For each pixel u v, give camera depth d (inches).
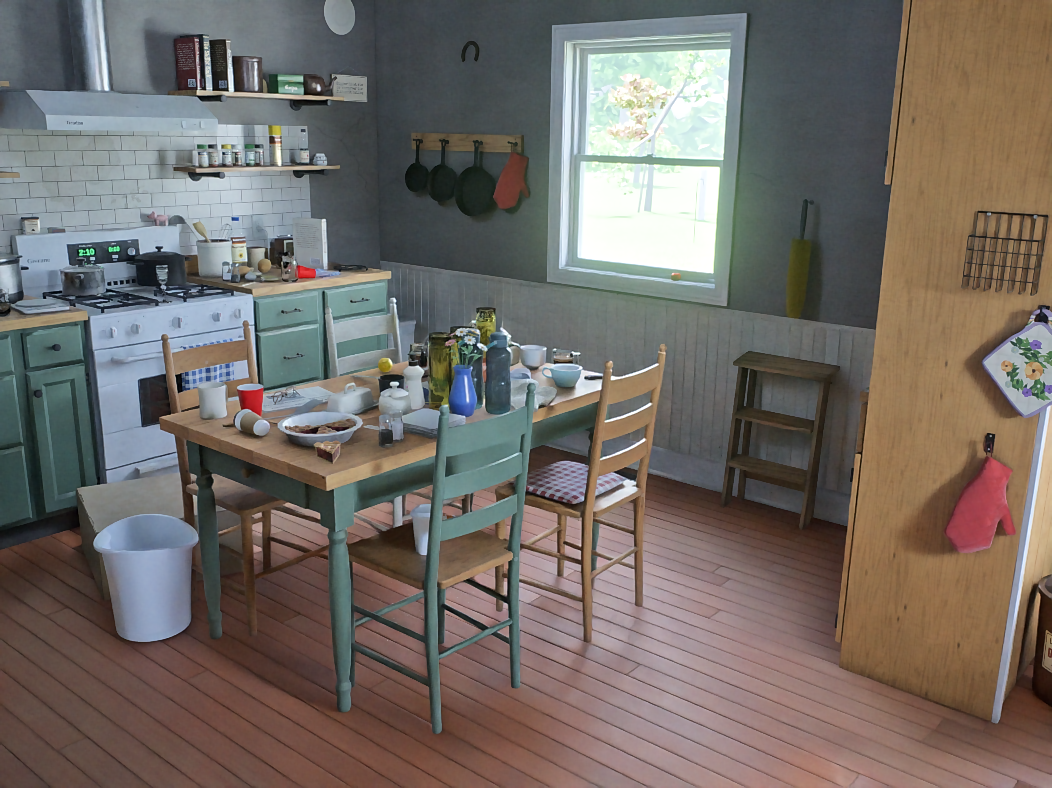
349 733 108.61
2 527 150.71
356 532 162.34
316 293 188.27
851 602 120.92
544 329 204.06
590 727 110.49
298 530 162.72
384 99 220.80
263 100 199.96
